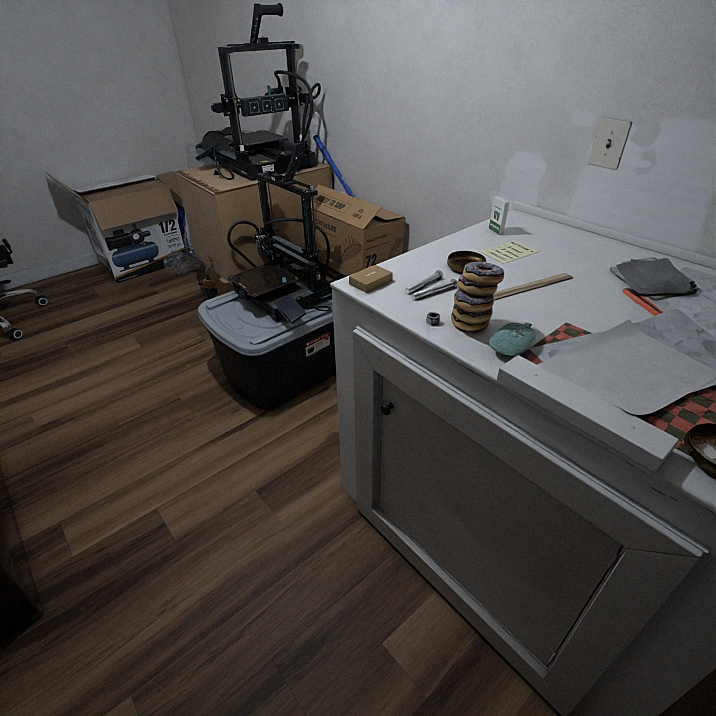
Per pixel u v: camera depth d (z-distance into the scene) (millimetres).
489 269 997
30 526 1676
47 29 2665
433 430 1161
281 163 2201
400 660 1318
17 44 2612
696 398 851
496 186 1698
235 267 2261
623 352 963
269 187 2068
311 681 1280
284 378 2075
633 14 1192
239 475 1849
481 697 1245
